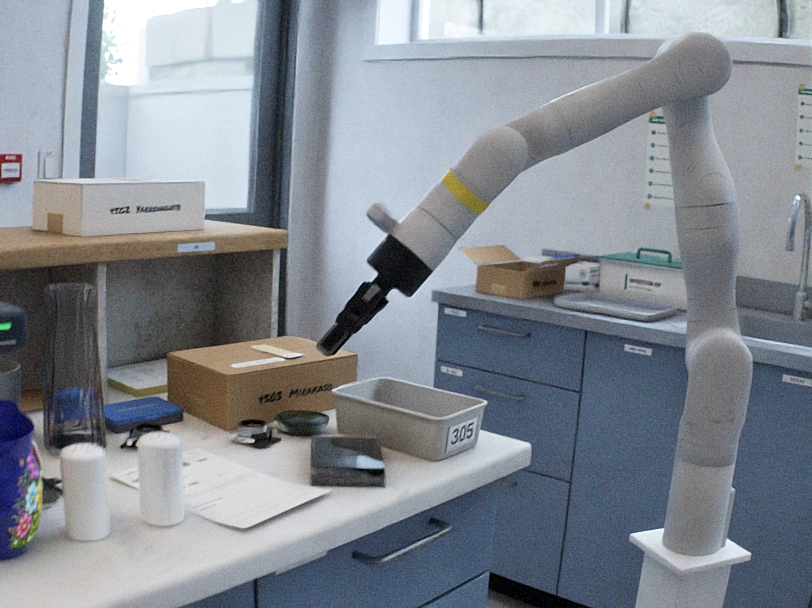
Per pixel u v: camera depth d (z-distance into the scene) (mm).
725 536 1252
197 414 1214
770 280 2477
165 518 851
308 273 3673
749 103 2454
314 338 3721
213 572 780
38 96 2608
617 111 1120
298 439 1157
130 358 1448
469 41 3058
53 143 2684
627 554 2223
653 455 2154
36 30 2551
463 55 3081
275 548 838
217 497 941
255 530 864
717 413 1188
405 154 3312
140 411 1167
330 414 1277
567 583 2350
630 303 2404
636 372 2165
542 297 2485
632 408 2181
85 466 785
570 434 2305
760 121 2440
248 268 1500
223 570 789
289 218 3537
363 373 3562
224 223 1543
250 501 935
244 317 1520
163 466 841
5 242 1134
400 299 3399
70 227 1247
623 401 2196
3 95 2509
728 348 1169
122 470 995
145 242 1247
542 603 2494
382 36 3353
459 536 1160
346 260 3559
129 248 1227
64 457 786
